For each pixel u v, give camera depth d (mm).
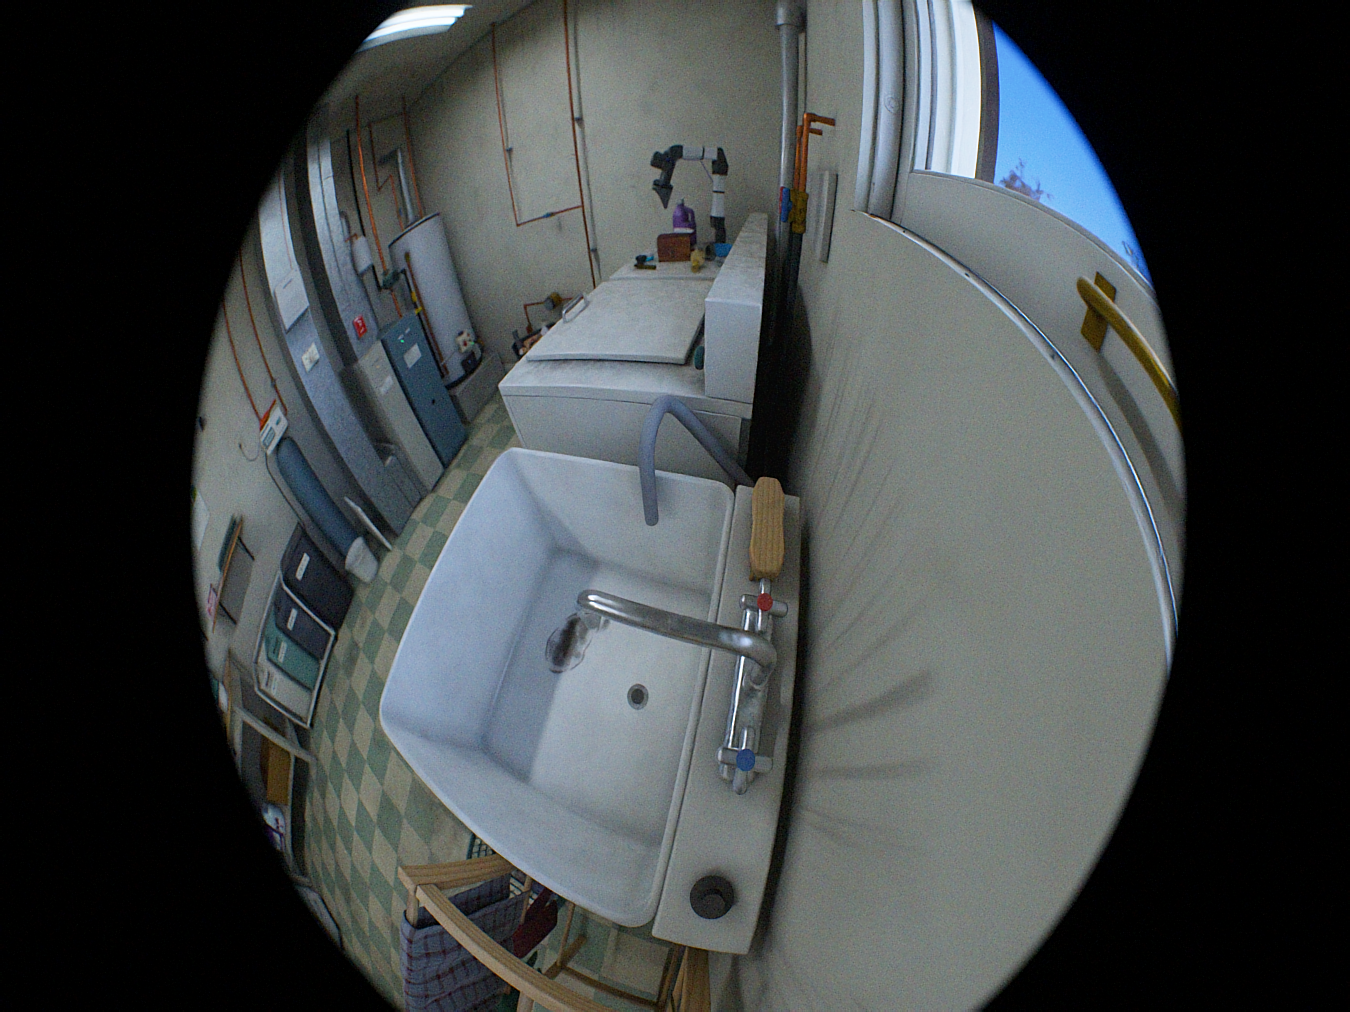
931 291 149
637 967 510
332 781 548
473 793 315
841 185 349
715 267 1134
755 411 791
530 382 667
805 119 340
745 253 653
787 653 373
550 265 1818
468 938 96
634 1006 387
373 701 947
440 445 1806
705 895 205
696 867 238
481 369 2223
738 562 451
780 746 311
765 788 285
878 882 96
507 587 670
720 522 584
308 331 569
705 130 1096
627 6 519
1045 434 61
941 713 108
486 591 597
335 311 736
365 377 1066
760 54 707
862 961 63
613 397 637
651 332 719
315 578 928
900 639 170
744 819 267
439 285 1561
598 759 560
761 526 433
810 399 616
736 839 255
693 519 609
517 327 2233
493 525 609
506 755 544
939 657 123
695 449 682
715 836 258
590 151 1238
